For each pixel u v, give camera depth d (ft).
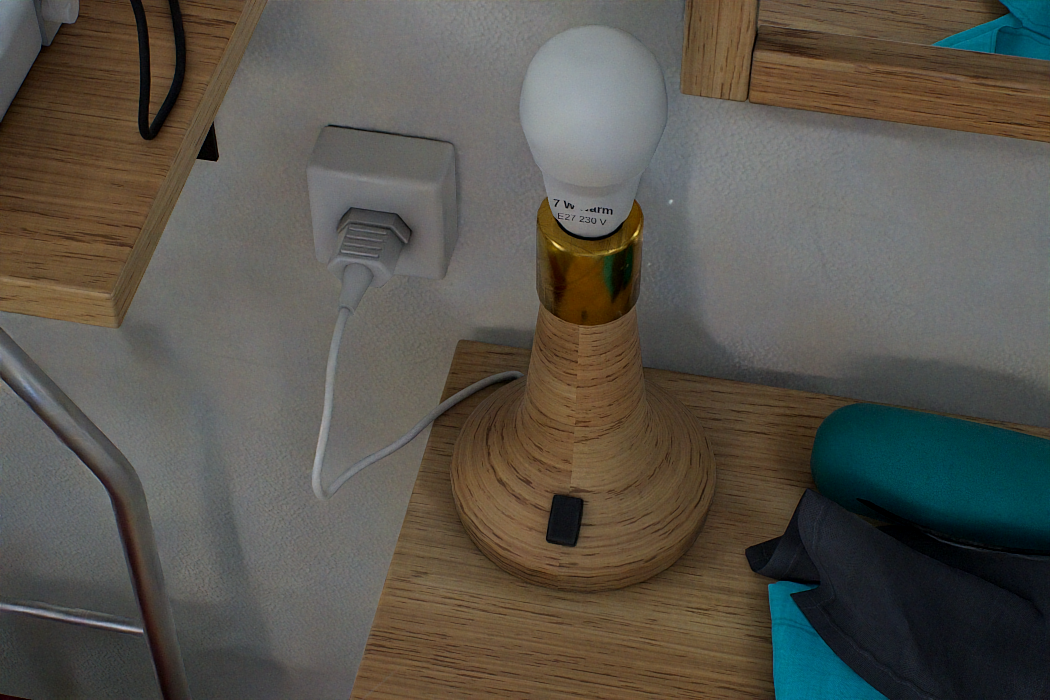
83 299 2.486
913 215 3.135
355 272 3.146
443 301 3.500
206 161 3.364
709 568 3.163
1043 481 3.106
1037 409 3.398
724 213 3.213
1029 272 3.173
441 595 3.132
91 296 2.479
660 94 2.610
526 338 3.527
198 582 4.313
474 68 3.096
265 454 3.929
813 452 3.203
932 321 3.296
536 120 2.608
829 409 3.372
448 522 3.223
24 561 4.391
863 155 3.066
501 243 3.365
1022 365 3.328
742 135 3.086
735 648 3.066
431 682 3.029
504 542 3.111
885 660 2.930
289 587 4.256
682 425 3.216
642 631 3.087
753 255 3.268
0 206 2.571
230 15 2.815
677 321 3.418
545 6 2.979
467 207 3.319
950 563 3.145
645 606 3.117
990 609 3.033
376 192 3.180
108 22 2.807
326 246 3.295
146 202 2.574
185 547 4.224
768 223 3.209
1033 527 3.082
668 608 3.114
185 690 3.967
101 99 2.702
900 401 3.452
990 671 2.940
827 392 3.472
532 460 3.097
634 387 3.013
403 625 3.096
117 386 3.865
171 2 2.815
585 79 2.561
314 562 4.169
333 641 4.376
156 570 3.667
